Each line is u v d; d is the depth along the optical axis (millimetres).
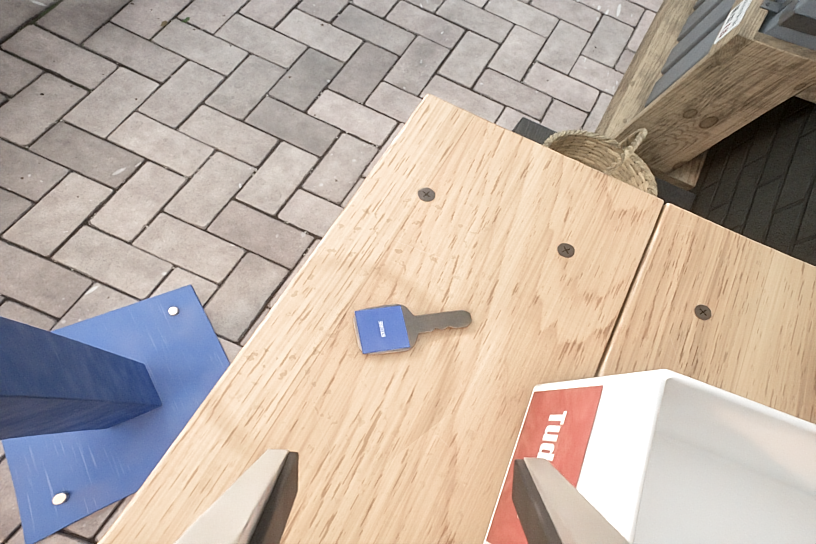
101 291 1070
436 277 241
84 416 738
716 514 220
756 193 1048
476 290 242
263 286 1130
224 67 1317
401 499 204
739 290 266
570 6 1608
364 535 198
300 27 1403
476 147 271
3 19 1257
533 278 249
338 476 203
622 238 266
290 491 101
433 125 272
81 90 1226
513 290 245
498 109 1419
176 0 1366
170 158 1203
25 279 1055
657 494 219
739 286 267
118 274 1088
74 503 925
